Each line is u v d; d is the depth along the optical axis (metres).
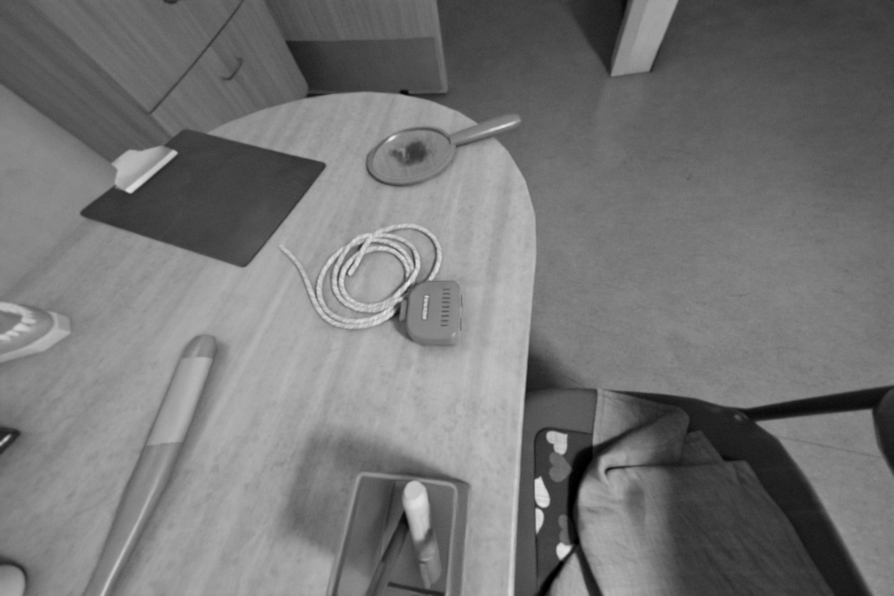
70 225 1.399
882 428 0.430
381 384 0.385
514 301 0.411
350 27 1.751
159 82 1.236
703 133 1.496
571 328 1.165
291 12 1.762
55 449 0.408
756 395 1.003
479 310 0.412
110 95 1.186
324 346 0.419
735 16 1.802
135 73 1.178
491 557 0.299
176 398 0.392
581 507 0.501
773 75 1.580
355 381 0.391
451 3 2.366
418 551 0.259
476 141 0.564
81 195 1.420
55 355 0.468
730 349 1.068
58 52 1.102
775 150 1.395
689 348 1.083
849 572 0.469
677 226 1.300
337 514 0.331
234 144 0.643
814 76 1.537
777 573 0.469
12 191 1.282
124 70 1.153
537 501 0.527
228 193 0.580
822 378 1.007
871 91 1.452
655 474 0.502
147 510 0.350
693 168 1.417
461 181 0.525
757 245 1.218
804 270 1.156
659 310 1.153
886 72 1.482
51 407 0.433
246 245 0.518
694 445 0.536
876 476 0.905
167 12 1.265
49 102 1.278
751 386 1.015
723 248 1.230
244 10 1.535
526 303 0.407
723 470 0.510
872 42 1.565
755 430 0.541
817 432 0.952
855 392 0.461
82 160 1.421
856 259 1.153
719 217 1.292
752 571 0.471
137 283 0.512
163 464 0.364
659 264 1.235
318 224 0.524
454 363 0.384
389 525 0.316
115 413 0.417
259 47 1.603
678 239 1.273
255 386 0.407
